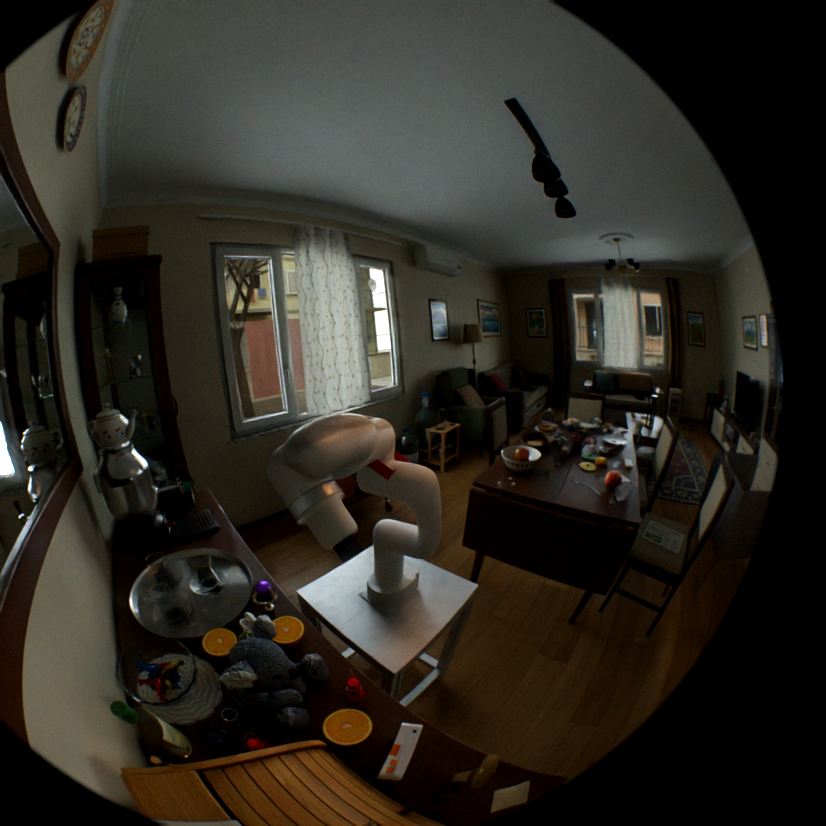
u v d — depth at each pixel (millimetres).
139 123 756
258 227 2048
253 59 559
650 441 1530
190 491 1067
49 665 119
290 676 288
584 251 2782
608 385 3210
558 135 793
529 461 1114
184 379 1874
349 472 453
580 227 2046
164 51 351
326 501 350
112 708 126
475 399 3341
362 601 692
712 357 1335
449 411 3306
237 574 682
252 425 2217
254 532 2200
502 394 3683
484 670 741
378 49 528
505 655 778
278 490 384
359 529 2137
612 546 607
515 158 1231
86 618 324
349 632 583
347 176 1768
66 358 739
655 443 1473
